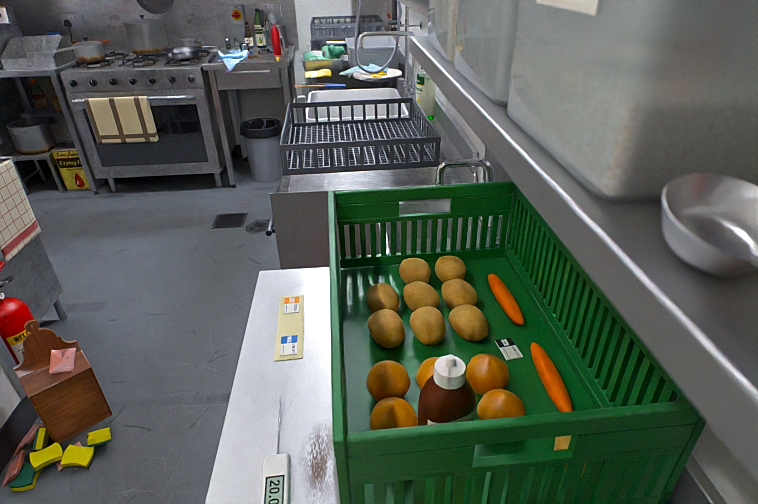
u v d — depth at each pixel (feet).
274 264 9.014
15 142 11.363
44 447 5.551
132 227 10.373
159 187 12.179
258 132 11.543
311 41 10.870
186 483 5.272
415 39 2.714
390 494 2.043
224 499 2.076
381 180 5.495
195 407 6.166
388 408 2.180
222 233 10.071
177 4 11.763
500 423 1.602
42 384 5.377
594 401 2.413
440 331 2.757
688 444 1.762
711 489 1.833
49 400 5.459
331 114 8.331
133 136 10.865
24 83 12.404
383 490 1.717
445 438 1.595
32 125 11.289
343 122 6.383
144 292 8.328
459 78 1.839
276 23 12.157
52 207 11.297
